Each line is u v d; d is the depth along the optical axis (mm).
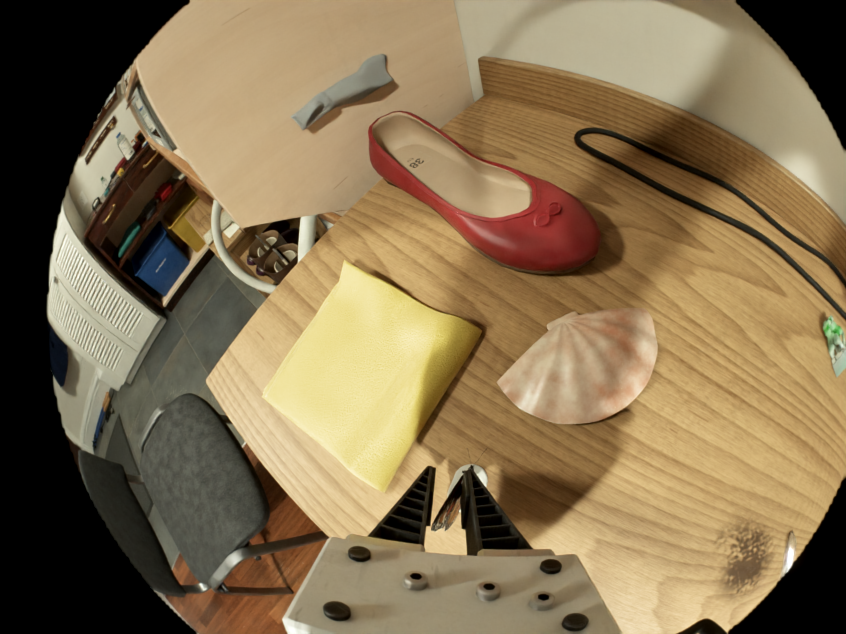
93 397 1302
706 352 230
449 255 308
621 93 312
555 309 268
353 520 216
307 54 243
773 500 159
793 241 254
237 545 550
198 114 194
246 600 839
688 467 195
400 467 231
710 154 294
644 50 258
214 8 129
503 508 208
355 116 333
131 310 1304
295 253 1019
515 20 316
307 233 561
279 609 829
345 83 282
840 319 202
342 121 324
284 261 1005
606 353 226
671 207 298
